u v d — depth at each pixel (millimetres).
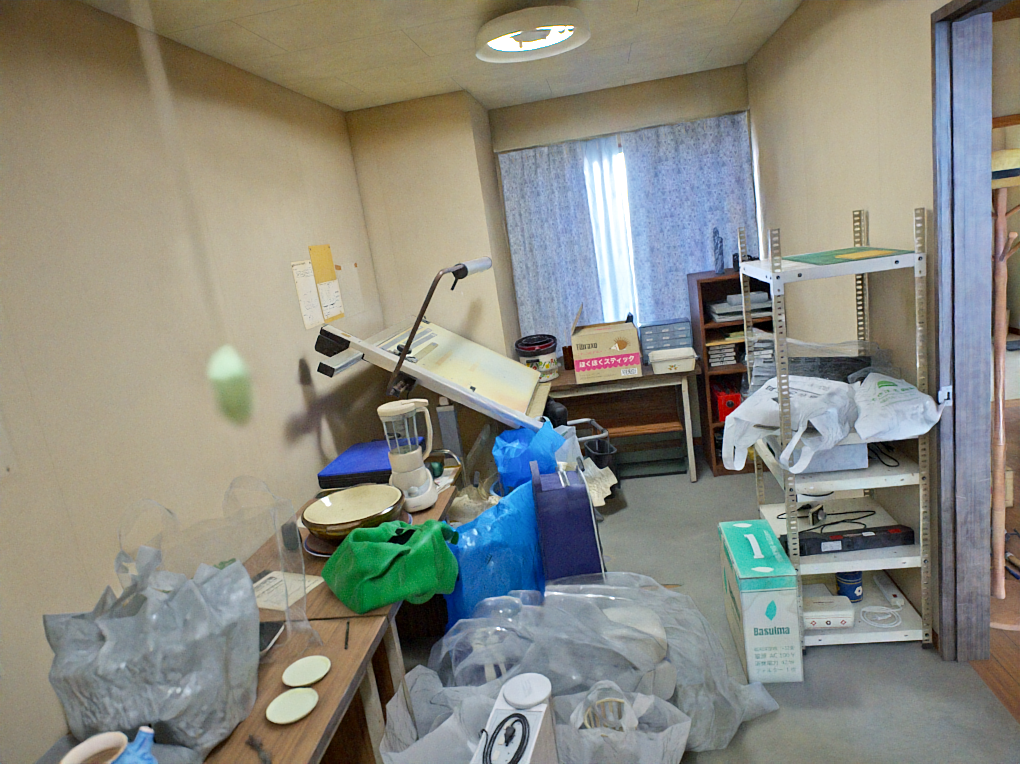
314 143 3456
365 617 1837
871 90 2454
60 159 1796
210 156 2502
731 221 4397
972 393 2160
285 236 3021
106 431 1846
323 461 3138
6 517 1522
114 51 2053
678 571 3232
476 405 3080
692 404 4828
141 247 2071
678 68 4137
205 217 2425
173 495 2085
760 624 2356
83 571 1715
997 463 2505
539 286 4671
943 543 2283
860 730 2137
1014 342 6227
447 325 4150
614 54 3533
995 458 2507
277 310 2871
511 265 4763
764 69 3866
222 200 2548
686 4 2849
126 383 1941
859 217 2648
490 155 4440
